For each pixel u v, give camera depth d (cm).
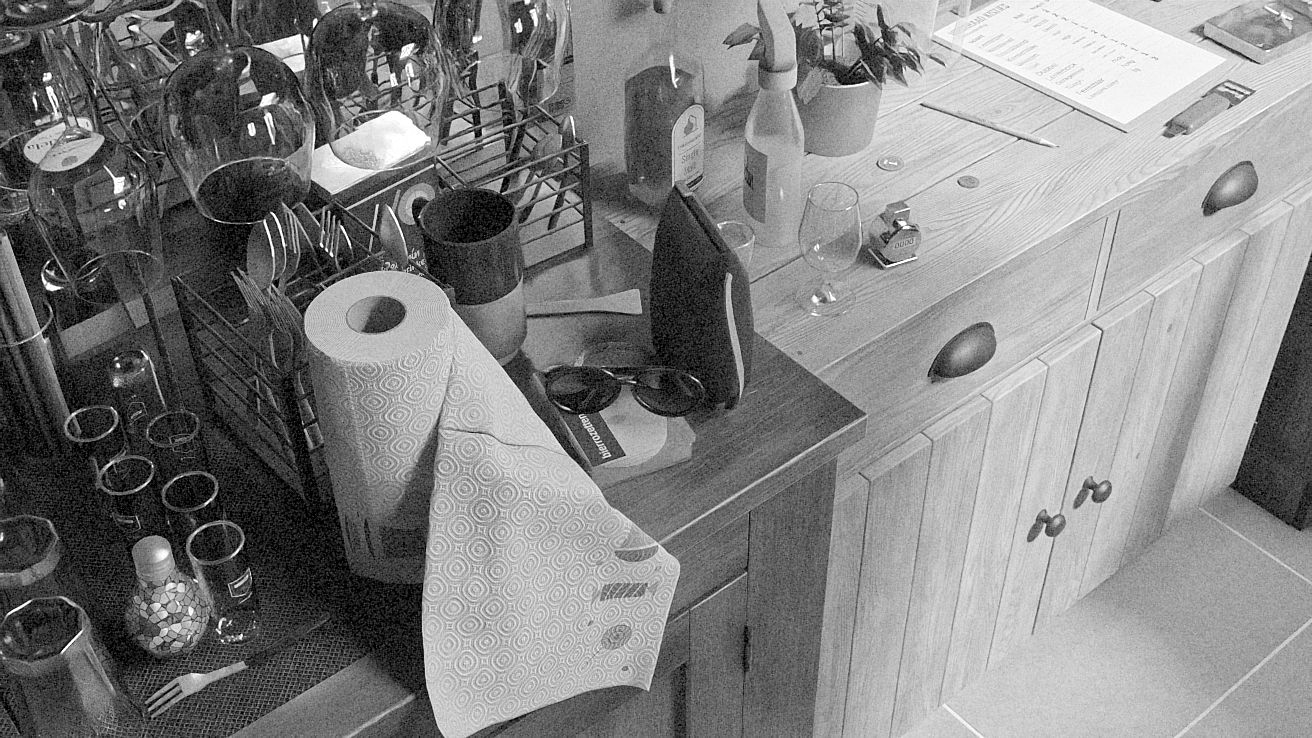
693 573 131.5
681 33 170.5
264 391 121.6
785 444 129.9
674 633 133.8
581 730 132.2
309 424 119.3
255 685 111.6
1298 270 212.1
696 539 124.9
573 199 157.1
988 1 196.0
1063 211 163.6
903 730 206.1
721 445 129.9
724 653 141.6
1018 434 181.0
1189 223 186.2
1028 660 225.4
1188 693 220.6
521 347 139.8
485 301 131.1
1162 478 220.1
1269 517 246.0
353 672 112.7
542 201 155.8
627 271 148.0
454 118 150.9
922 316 152.2
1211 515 246.5
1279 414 236.2
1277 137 189.8
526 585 113.8
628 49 166.5
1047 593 214.3
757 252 159.0
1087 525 210.7
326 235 122.4
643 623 123.6
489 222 135.0
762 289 154.4
